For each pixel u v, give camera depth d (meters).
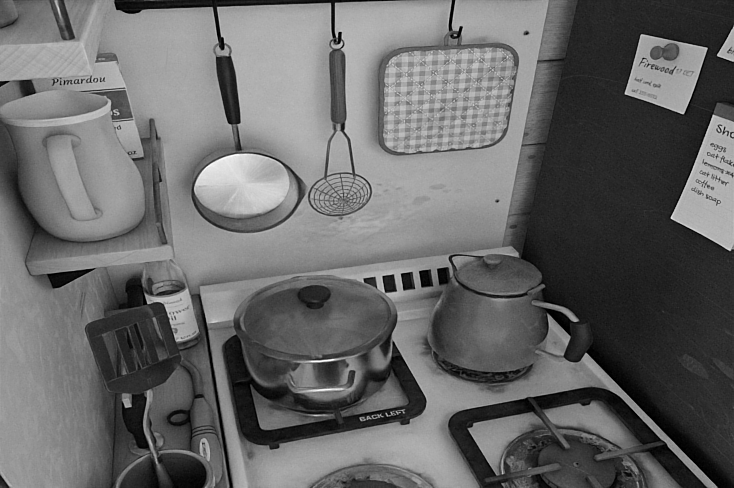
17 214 0.580
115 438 0.782
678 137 0.700
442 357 0.882
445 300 0.859
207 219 0.852
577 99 0.865
